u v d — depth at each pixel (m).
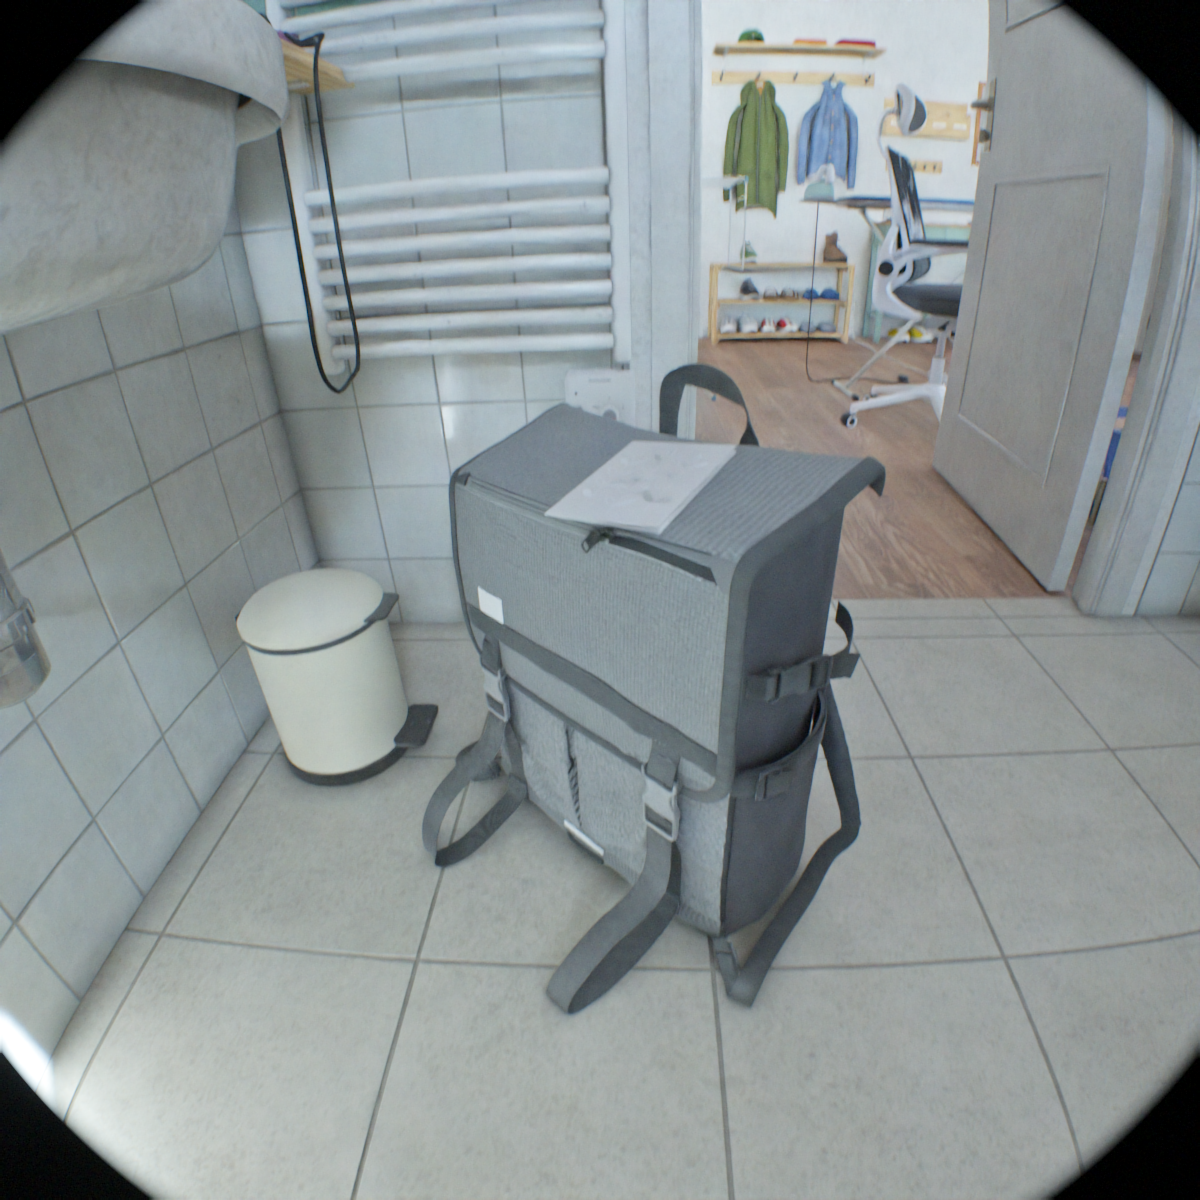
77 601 0.684
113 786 0.728
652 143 0.908
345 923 0.747
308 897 0.778
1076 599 1.321
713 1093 0.574
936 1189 0.478
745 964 0.657
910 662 1.165
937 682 1.110
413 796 0.926
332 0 0.817
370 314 1.047
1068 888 0.737
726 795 0.560
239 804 0.915
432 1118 0.559
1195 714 0.989
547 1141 0.542
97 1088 0.551
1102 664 1.128
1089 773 0.899
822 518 0.497
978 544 1.581
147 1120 0.532
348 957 0.708
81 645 0.689
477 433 1.141
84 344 0.680
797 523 0.488
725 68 3.879
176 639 0.858
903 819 0.854
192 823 0.875
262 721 1.069
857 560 1.526
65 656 0.665
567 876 0.801
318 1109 0.562
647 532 0.523
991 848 0.801
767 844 0.632
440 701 1.116
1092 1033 0.579
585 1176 0.515
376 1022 0.642
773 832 0.628
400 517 1.228
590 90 0.877
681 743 0.569
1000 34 1.399
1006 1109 0.530
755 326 4.426
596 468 0.652
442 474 1.181
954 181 4.124
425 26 0.777
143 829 0.775
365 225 0.907
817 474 0.540
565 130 0.905
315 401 1.123
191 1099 0.559
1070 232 1.219
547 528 0.590
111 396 0.729
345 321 0.980
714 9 3.708
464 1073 0.597
